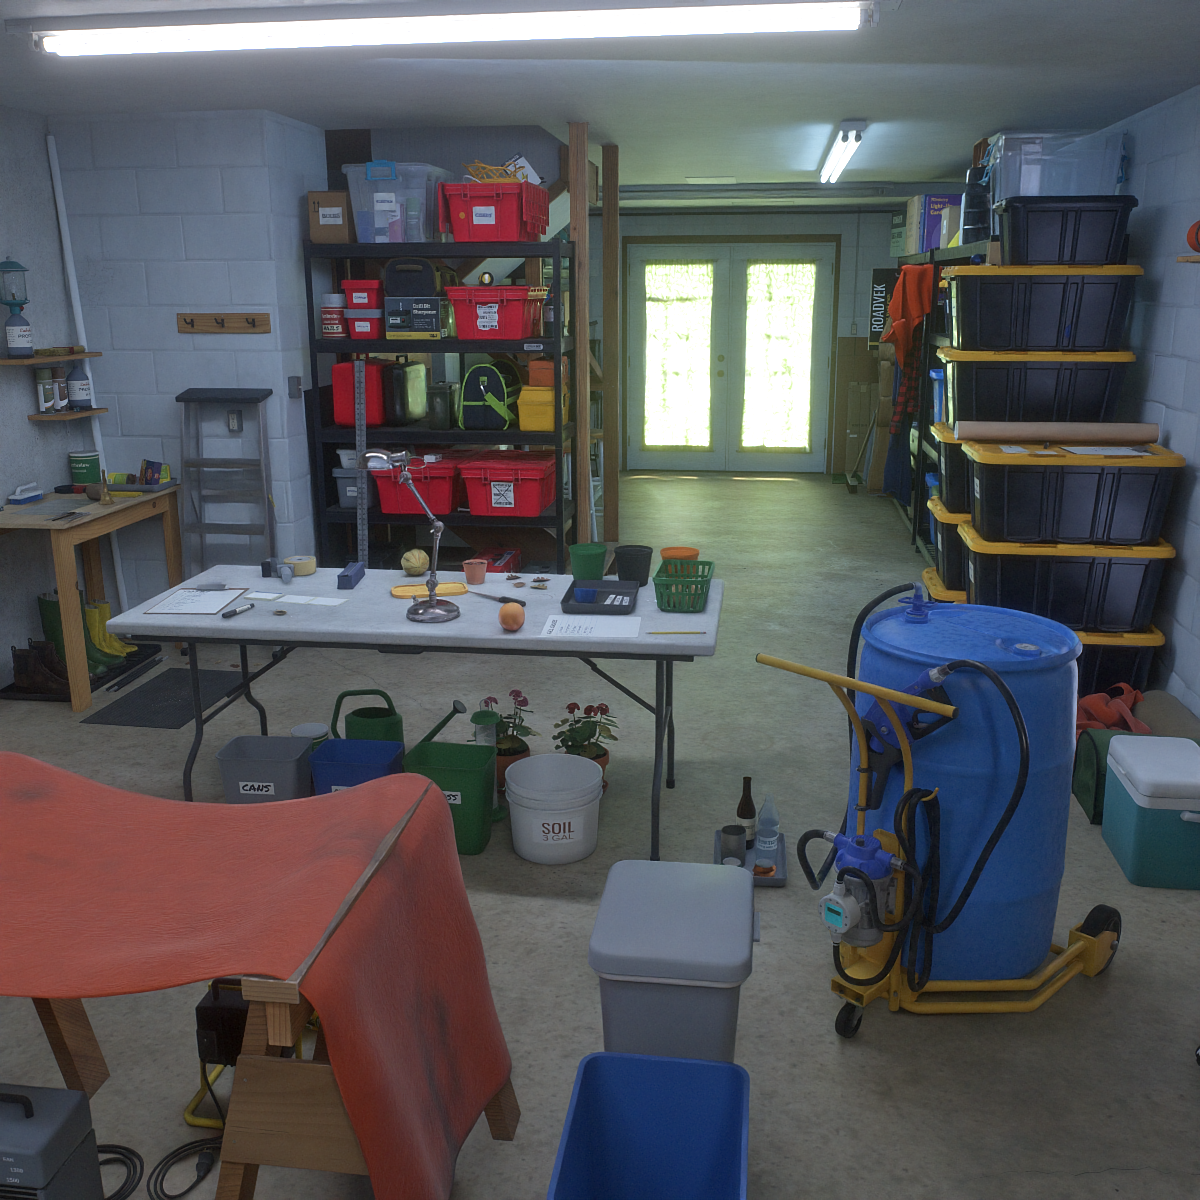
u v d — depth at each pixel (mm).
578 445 6087
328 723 4777
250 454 5612
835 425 10826
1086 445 4869
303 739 3816
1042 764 2666
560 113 5386
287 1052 2515
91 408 5520
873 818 2825
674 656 3371
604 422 7044
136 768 4335
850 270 10538
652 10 3207
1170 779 3368
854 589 6842
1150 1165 2358
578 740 4021
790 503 9535
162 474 5520
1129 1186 2303
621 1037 2149
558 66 4227
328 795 2458
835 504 9482
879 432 8054
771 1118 2501
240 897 2062
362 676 5351
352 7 3288
